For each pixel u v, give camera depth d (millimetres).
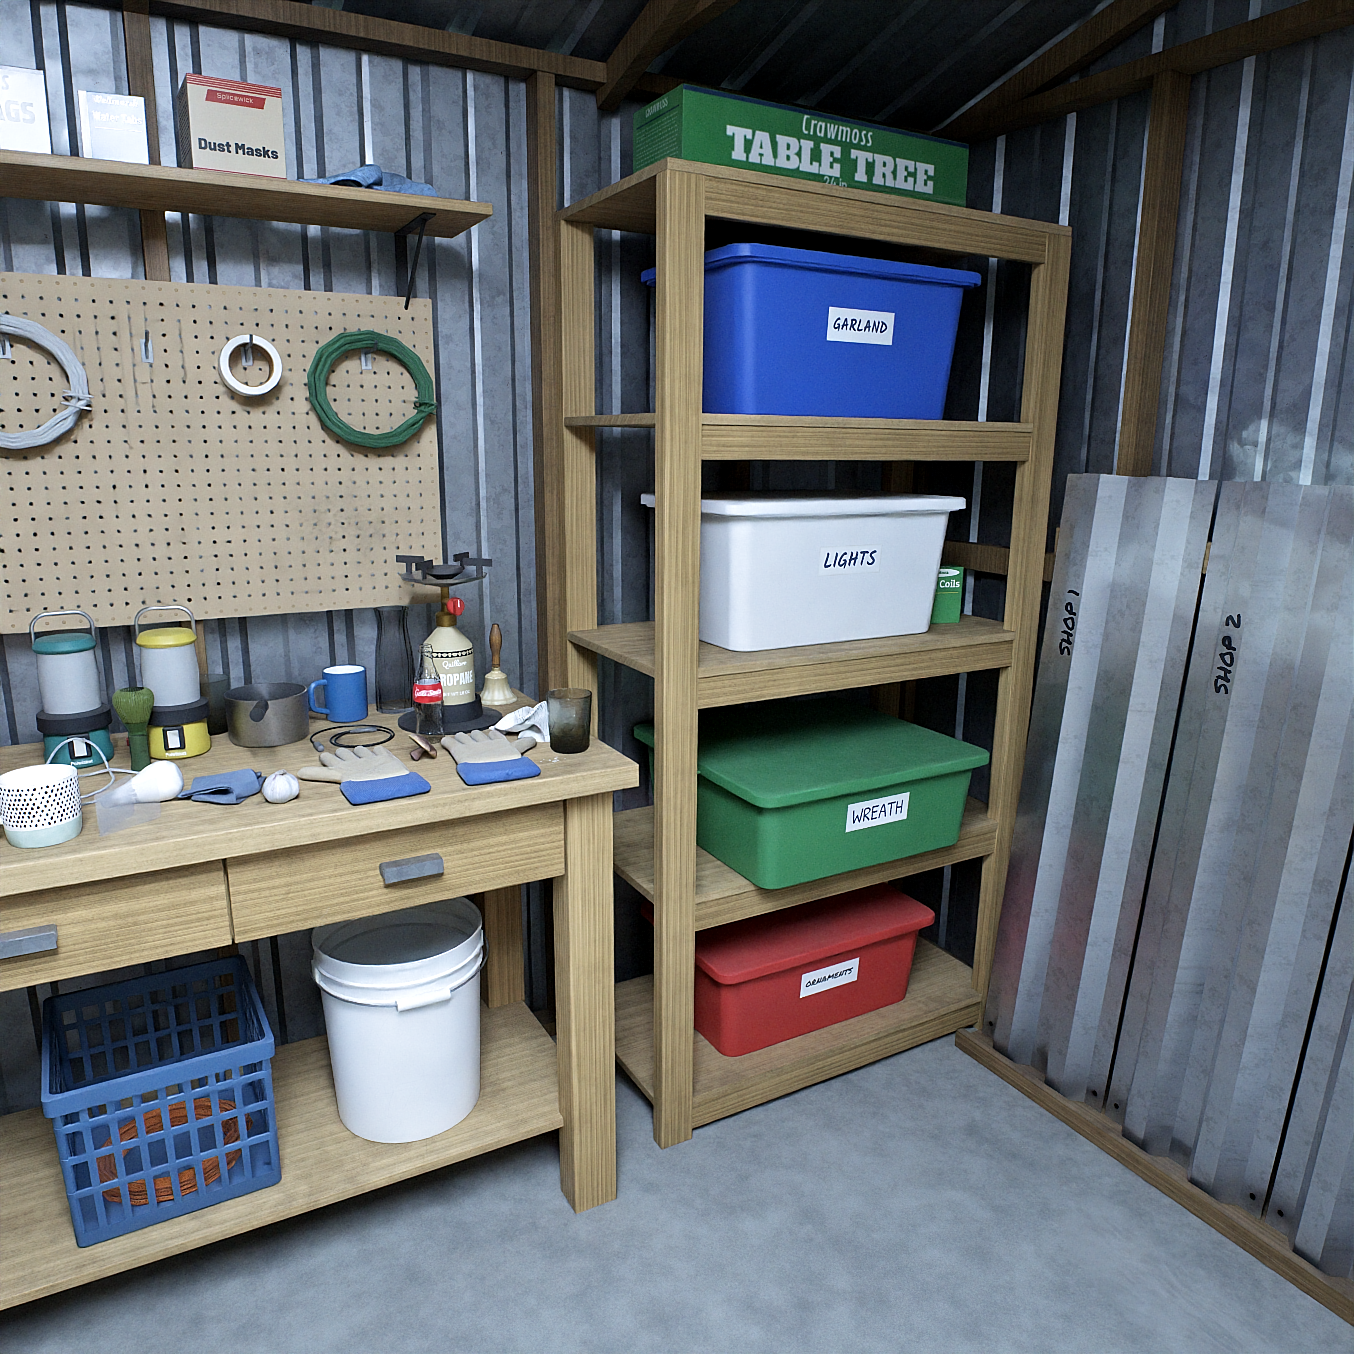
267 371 1780
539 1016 2424
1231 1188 1839
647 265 2186
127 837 1328
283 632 1973
